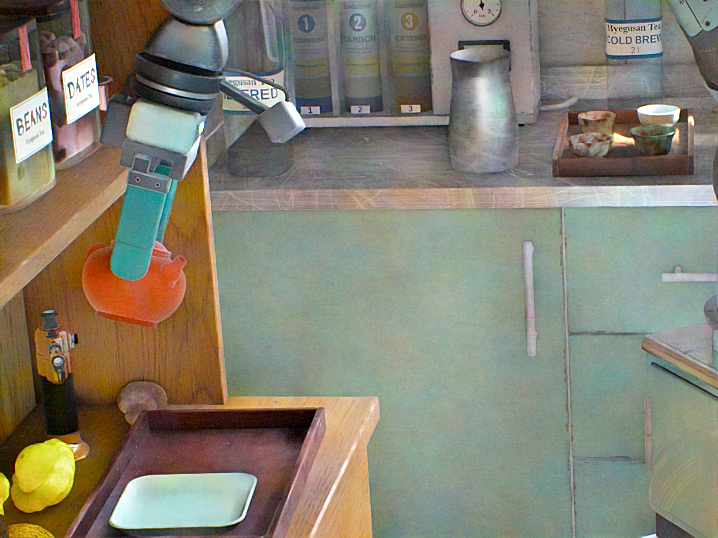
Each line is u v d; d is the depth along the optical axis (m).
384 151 3.225
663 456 1.818
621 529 3.164
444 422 3.145
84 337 2.383
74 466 2.127
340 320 3.114
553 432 3.128
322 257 3.086
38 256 1.790
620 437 3.116
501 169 3.070
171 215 2.323
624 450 3.122
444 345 3.105
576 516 3.166
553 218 3.022
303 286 3.104
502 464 3.154
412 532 3.209
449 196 3.008
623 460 3.132
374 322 3.108
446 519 3.195
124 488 2.155
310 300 3.110
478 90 3.033
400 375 3.130
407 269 3.075
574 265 3.040
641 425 3.106
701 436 1.754
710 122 3.303
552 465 3.145
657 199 2.971
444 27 3.291
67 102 2.029
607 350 3.076
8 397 2.330
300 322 3.123
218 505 2.092
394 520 3.207
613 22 3.307
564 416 3.117
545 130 3.305
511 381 3.110
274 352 3.144
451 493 3.180
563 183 2.998
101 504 2.106
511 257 3.049
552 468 3.146
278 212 3.072
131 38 2.264
